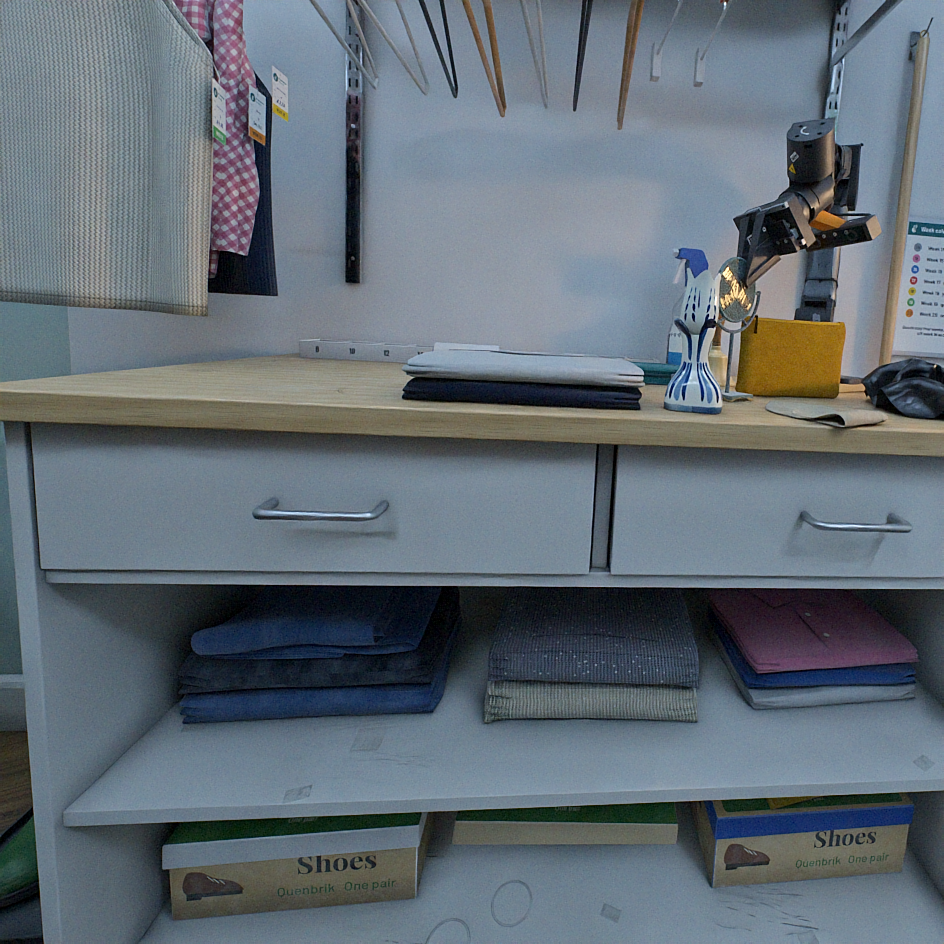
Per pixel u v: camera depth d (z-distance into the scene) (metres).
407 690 0.686
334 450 0.506
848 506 0.572
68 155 0.625
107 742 0.580
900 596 0.878
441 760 0.621
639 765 0.632
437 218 1.023
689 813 0.858
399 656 0.687
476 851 0.775
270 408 0.465
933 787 0.640
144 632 0.624
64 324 0.976
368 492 0.515
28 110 0.617
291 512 0.474
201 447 0.493
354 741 0.640
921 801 0.804
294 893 0.680
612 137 1.040
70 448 0.481
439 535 0.528
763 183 1.083
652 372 0.824
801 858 0.757
